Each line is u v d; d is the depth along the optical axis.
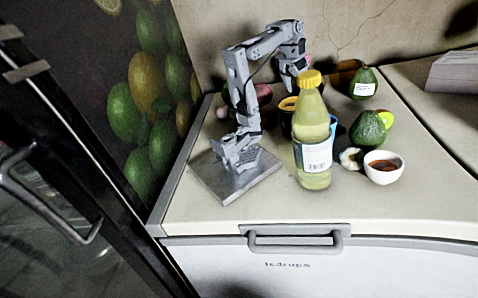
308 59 0.771
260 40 0.530
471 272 0.487
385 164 0.486
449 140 0.537
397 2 0.820
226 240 0.542
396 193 0.463
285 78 0.643
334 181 0.513
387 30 0.867
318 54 0.937
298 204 0.488
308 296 0.658
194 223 0.509
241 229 0.485
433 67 0.648
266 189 0.534
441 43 0.880
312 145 0.424
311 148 0.428
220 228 0.506
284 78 0.645
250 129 0.585
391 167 0.478
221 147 0.537
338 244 0.426
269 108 0.688
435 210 0.427
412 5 0.823
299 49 0.564
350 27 0.871
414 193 0.457
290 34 0.542
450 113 0.600
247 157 0.581
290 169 0.565
